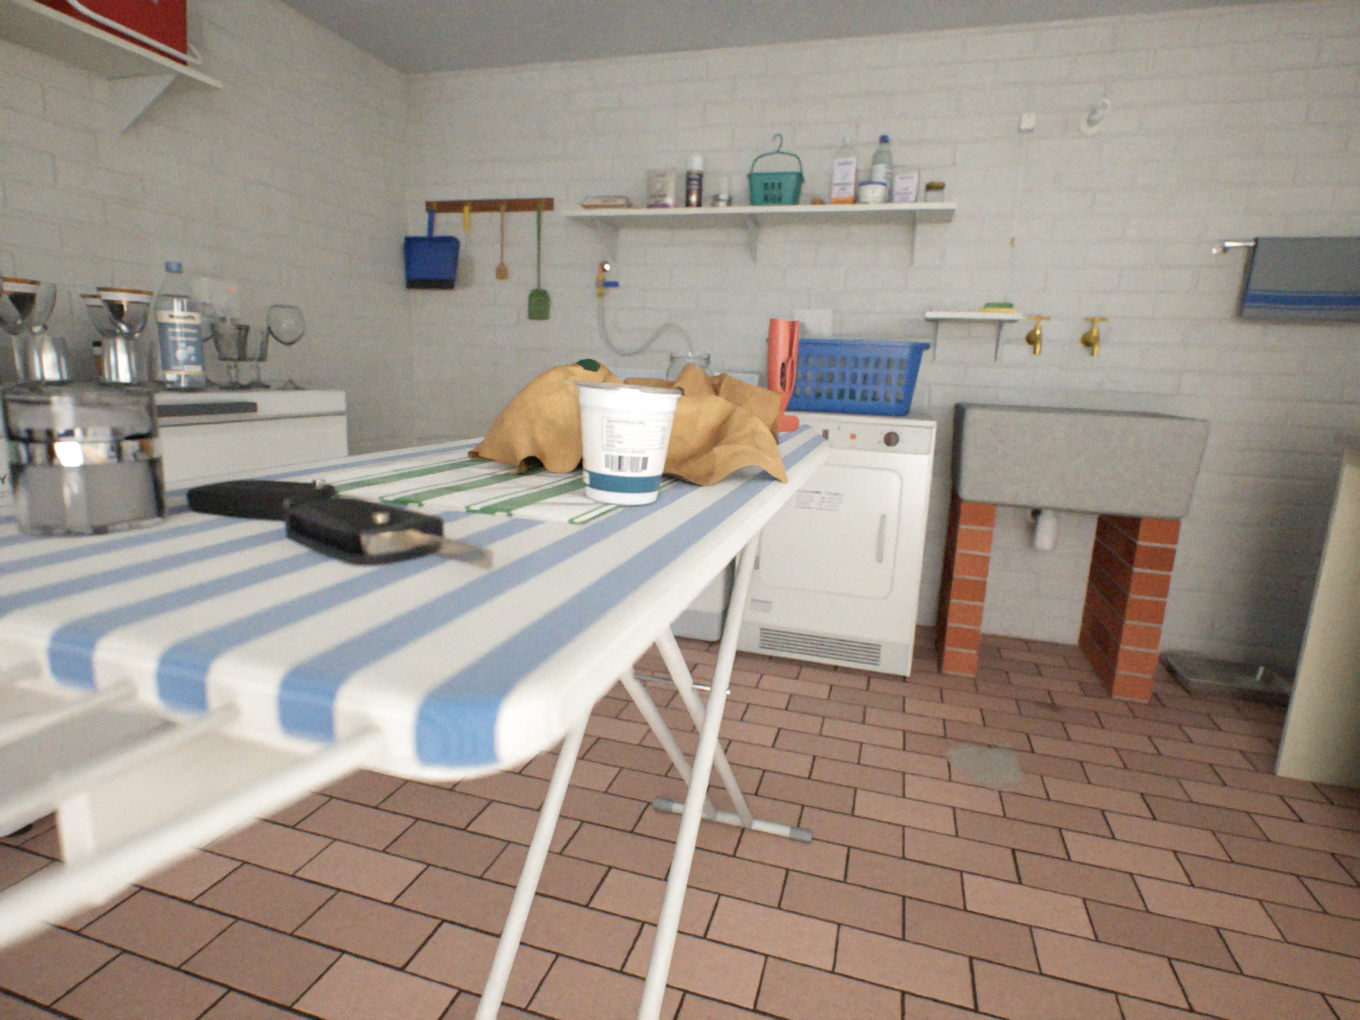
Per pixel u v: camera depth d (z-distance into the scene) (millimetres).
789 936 1238
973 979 1166
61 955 1138
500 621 242
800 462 702
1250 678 2422
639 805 1588
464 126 3001
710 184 2757
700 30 2521
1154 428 2040
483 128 2979
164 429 1557
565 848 1438
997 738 1953
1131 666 2201
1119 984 1168
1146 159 2346
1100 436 2083
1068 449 2115
